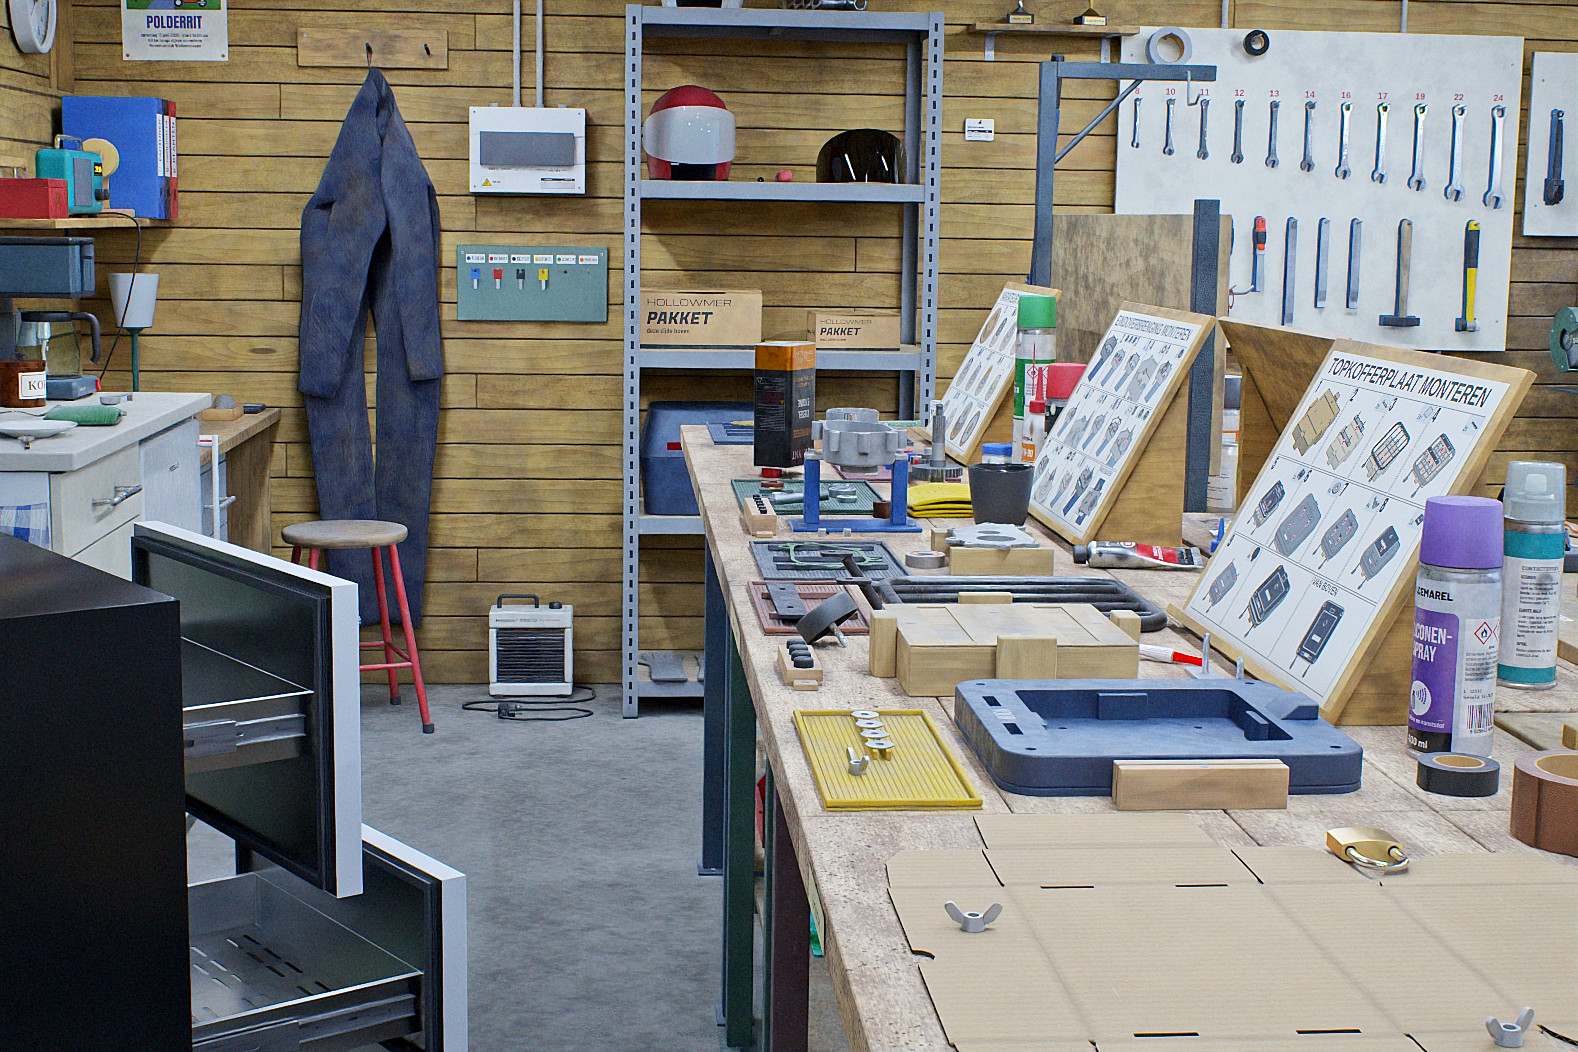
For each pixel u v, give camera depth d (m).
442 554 5.699
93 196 4.882
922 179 5.656
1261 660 1.868
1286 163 5.682
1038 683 1.714
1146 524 2.598
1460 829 1.426
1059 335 3.988
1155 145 5.646
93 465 3.521
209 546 2.643
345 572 5.607
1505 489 5.731
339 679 2.395
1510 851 1.371
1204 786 1.457
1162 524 2.599
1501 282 5.777
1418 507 1.720
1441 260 5.754
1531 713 1.764
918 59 5.593
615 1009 3.416
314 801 2.455
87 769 2.221
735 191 5.223
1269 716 1.611
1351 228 5.722
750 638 2.030
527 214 5.586
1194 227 2.948
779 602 2.145
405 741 5.125
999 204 5.700
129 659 2.235
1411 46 5.663
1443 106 5.693
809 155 5.623
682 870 4.149
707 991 3.502
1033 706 1.694
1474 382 1.740
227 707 2.366
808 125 5.612
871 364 5.313
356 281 5.408
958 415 3.677
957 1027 1.051
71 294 4.146
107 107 5.201
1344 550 1.818
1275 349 2.363
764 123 5.602
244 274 5.550
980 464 2.783
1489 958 1.160
